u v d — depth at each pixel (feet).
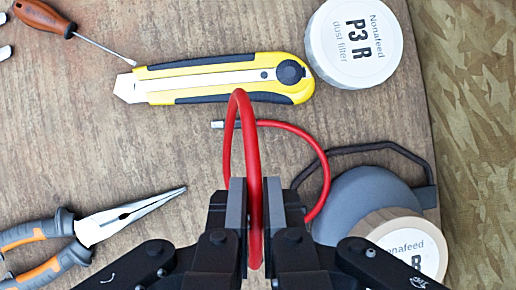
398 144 1.202
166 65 1.096
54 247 1.183
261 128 1.175
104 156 1.160
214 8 1.130
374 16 1.057
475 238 1.027
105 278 0.324
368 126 1.191
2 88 1.117
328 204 1.126
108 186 1.171
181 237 1.199
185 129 1.164
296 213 0.452
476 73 0.884
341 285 0.362
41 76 1.122
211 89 1.106
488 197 0.931
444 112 1.103
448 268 1.235
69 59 1.122
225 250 0.366
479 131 0.927
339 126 1.186
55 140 1.146
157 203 1.150
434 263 0.929
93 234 1.133
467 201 1.051
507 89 0.768
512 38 0.704
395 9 1.155
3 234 1.098
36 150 1.146
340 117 1.183
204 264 0.347
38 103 1.131
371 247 0.364
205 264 0.347
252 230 0.513
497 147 0.855
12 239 1.092
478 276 1.025
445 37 0.992
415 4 1.113
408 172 1.213
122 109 1.148
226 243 0.376
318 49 1.061
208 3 1.127
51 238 1.120
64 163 1.156
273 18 1.142
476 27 0.830
